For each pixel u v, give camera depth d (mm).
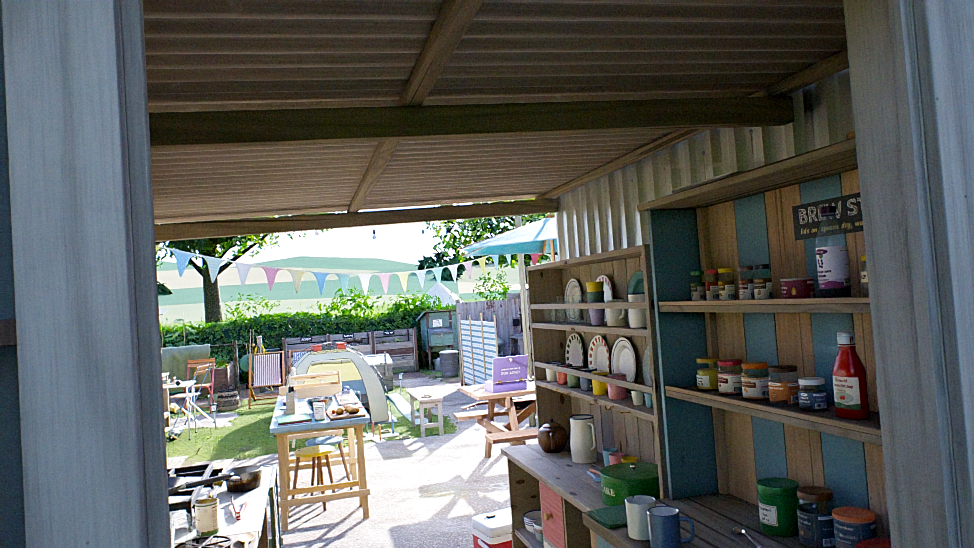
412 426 8574
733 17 1305
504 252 6988
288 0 1068
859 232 1587
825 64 1627
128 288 560
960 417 786
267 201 2875
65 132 552
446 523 4789
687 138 2275
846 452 1664
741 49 1491
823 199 1689
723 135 2180
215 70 1325
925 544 841
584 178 3006
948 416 801
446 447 7274
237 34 1139
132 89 587
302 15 1095
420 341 16498
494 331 9887
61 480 539
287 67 1356
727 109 1773
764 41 1486
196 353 11490
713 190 1787
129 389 555
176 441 8732
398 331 16246
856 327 1611
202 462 7339
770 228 1883
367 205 3288
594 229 3158
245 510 2520
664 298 2137
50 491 537
